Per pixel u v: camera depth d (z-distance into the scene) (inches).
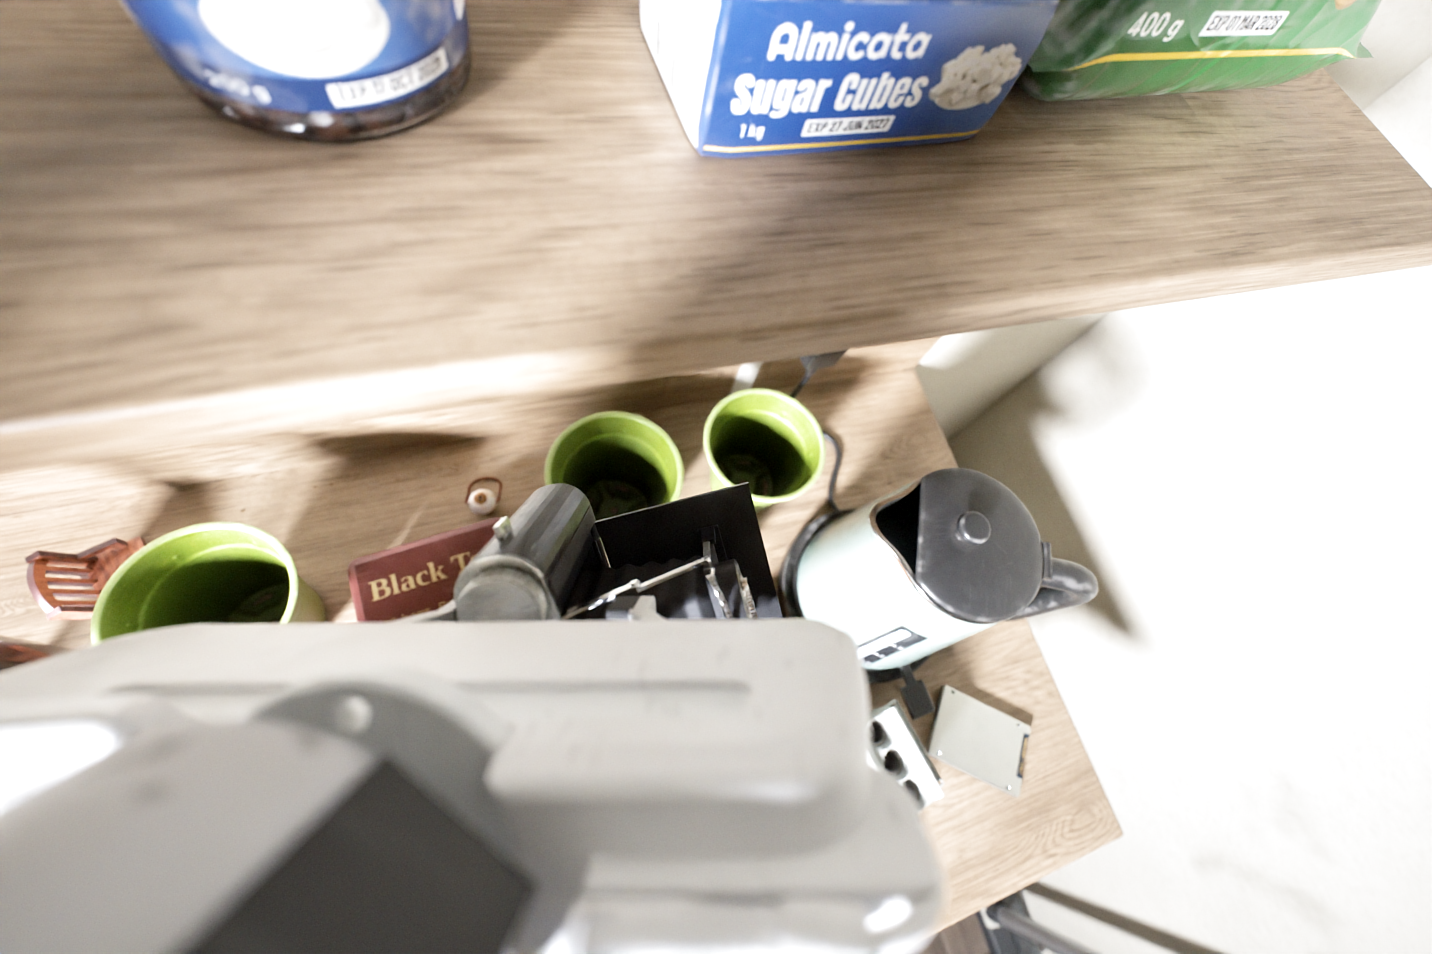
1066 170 9.22
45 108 5.90
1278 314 24.77
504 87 7.36
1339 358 23.17
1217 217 9.60
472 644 5.88
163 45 5.50
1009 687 24.30
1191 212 9.50
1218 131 10.72
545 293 6.28
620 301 6.45
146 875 2.19
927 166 8.52
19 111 5.82
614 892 3.56
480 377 5.93
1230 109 11.15
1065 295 8.18
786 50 6.52
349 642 5.97
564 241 6.61
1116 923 39.72
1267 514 26.57
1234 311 26.28
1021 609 16.25
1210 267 9.01
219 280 5.57
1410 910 24.37
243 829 2.49
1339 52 10.29
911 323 7.58
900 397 29.08
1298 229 9.98
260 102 5.78
